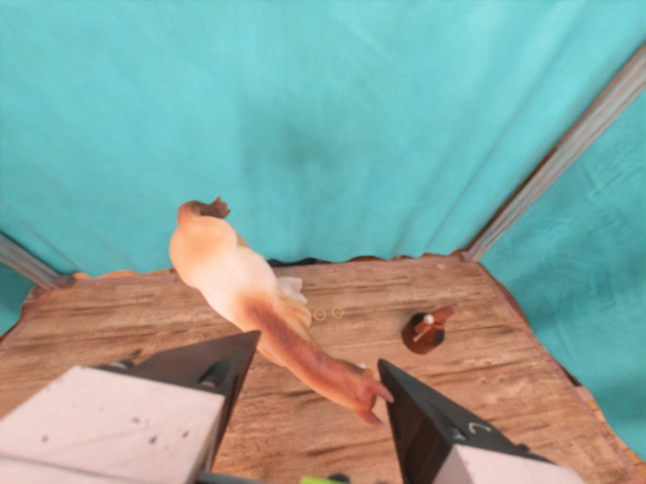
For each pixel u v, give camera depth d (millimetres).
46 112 337
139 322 534
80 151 384
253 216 545
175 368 72
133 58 302
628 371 442
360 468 391
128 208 483
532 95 418
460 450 67
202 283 145
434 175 512
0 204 442
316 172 493
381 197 563
